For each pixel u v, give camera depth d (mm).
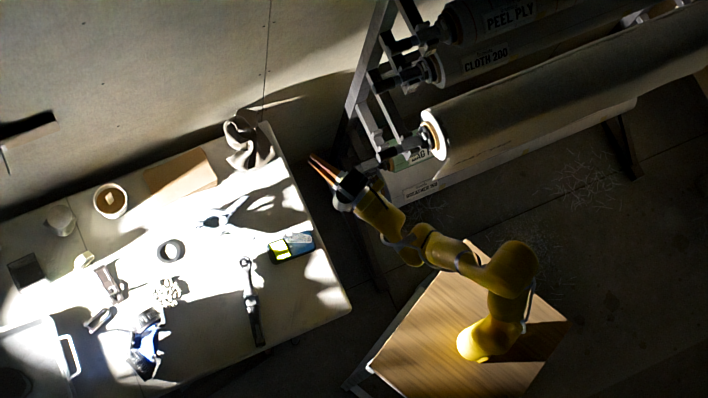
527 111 2465
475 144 2465
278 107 2869
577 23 2305
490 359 2651
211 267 2656
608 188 3650
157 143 2704
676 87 3801
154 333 2482
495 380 2636
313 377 3332
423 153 2927
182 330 2599
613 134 3658
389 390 3348
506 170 3625
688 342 3515
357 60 2785
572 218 3600
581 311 3503
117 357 2561
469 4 2027
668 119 3758
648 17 3204
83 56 2019
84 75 2104
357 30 2564
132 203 2682
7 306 2567
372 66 2501
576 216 3604
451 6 2034
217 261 2662
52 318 2571
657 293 3554
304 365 3341
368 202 2210
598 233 3595
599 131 3712
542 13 2078
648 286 3558
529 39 2273
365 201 2207
